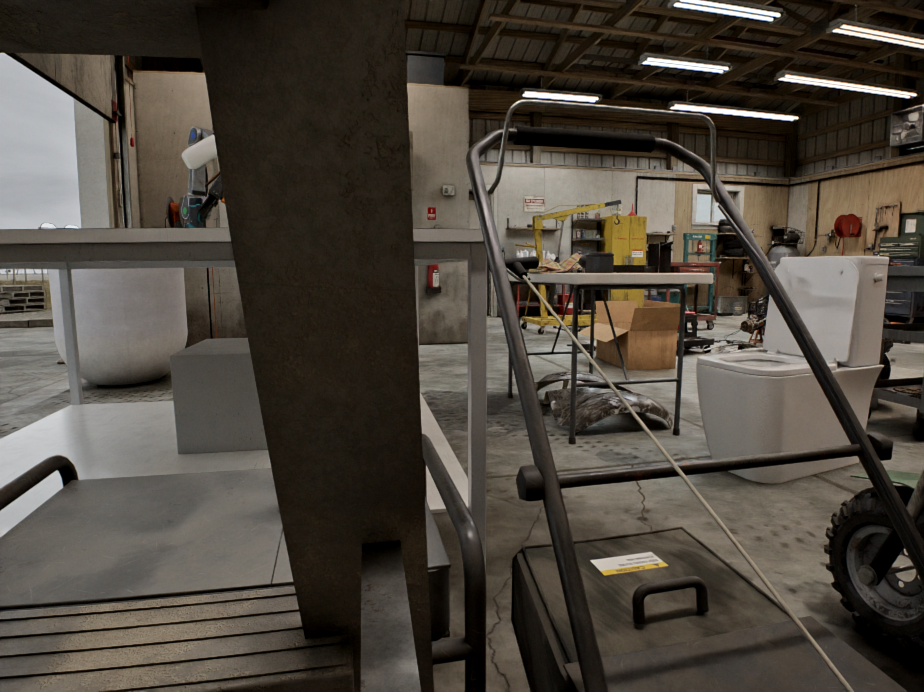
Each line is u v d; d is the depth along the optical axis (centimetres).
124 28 17.1
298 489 23.3
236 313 519.6
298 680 24.1
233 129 17.4
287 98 17.4
